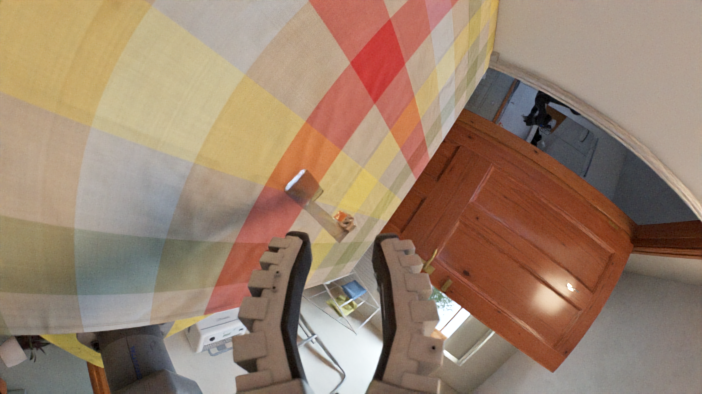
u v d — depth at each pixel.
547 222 0.787
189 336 0.711
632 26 0.091
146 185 0.065
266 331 0.056
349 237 0.296
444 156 1.063
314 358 1.231
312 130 0.133
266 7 0.064
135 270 0.072
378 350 1.677
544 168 0.851
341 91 0.131
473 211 0.940
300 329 1.426
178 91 0.059
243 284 0.161
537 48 0.261
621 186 1.133
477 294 0.848
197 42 0.054
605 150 1.305
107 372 0.080
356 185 0.224
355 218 0.273
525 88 1.765
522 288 0.775
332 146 0.158
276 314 0.063
